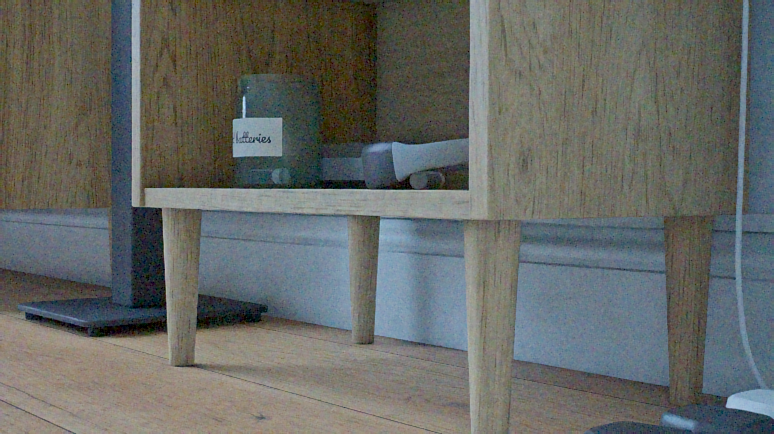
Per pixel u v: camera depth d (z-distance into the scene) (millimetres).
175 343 964
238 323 1277
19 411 771
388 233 1161
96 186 1451
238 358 1015
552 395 842
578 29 663
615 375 920
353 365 979
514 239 649
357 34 1124
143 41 958
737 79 789
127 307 1271
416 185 775
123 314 1201
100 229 1739
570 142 661
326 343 1117
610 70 686
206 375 923
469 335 658
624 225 920
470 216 624
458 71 1042
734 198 790
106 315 1191
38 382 885
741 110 766
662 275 880
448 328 1085
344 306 1223
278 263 1329
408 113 1102
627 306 909
